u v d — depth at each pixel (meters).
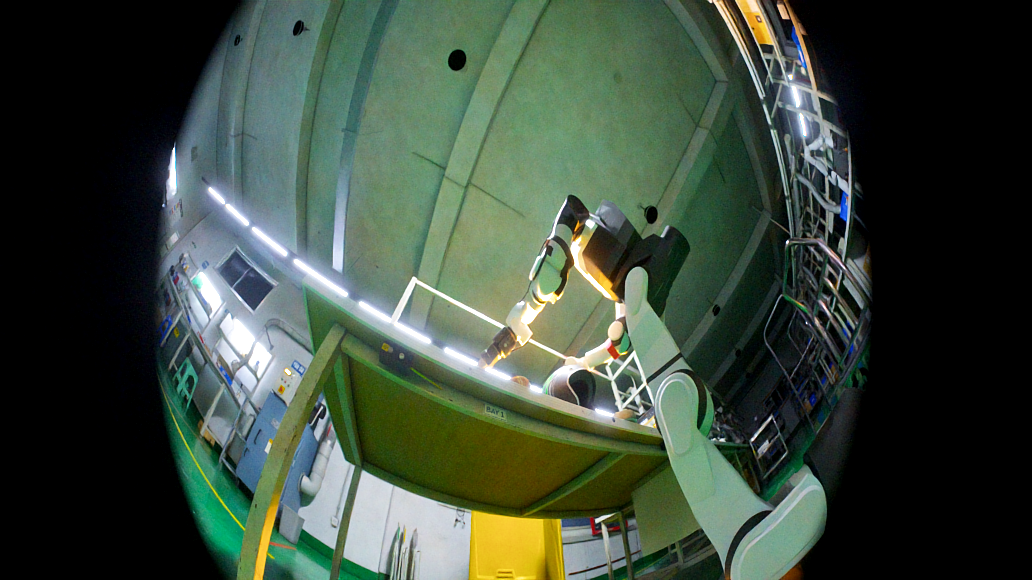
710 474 0.253
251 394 1.478
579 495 1.089
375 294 3.562
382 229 3.001
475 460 0.768
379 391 0.566
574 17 1.693
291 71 1.400
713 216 2.837
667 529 0.759
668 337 0.489
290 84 1.511
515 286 3.551
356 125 1.755
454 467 0.814
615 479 1.003
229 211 2.086
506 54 1.783
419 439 0.699
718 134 1.913
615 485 1.070
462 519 2.527
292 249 2.672
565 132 2.459
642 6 1.435
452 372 0.515
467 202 2.896
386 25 1.259
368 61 1.423
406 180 2.686
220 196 1.315
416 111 2.252
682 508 0.741
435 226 2.738
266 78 1.190
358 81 1.510
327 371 0.374
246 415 1.307
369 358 0.453
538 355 4.299
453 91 2.178
